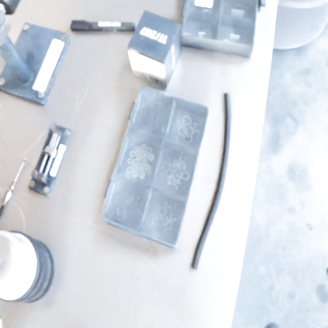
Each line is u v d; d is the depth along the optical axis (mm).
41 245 558
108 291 553
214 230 571
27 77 650
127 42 682
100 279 559
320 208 1465
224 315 533
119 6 709
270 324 426
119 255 568
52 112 649
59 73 672
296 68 1659
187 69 657
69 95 657
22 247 476
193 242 567
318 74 1644
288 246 1430
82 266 567
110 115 639
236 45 632
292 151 1543
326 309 1349
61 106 651
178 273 555
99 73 666
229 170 597
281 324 1346
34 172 585
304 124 1576
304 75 1647
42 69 667
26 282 486
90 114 643
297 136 1562
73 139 631
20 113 653
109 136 628
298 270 1400
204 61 660
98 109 644
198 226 574
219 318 532
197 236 570
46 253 554
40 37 690
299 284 1384
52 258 568
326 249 1415
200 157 607
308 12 1474
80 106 648
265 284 1394
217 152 608
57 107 651
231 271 551
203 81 648
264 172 1524
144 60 599
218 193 577
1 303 556
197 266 548
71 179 609
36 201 602
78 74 668
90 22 684
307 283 1383
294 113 1594
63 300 553
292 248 1426
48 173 609
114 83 658
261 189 1504
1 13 518
